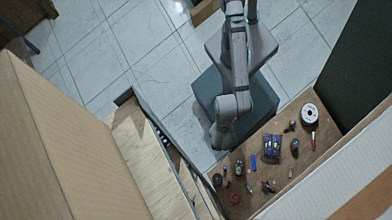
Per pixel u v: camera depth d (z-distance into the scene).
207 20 2.851
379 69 1.147
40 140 0.286
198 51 2.800
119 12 3.009
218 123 1.313
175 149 0.914
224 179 1.704
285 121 1.720
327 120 1.686
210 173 1.722
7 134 0.293
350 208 0.541
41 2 2.869
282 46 2.694
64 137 0.341
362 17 1.098
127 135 0.565
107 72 2.892
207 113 2.499
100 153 0.436
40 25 3.123
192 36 2.840
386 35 1.024
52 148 0.298
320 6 2.719
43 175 0.277
